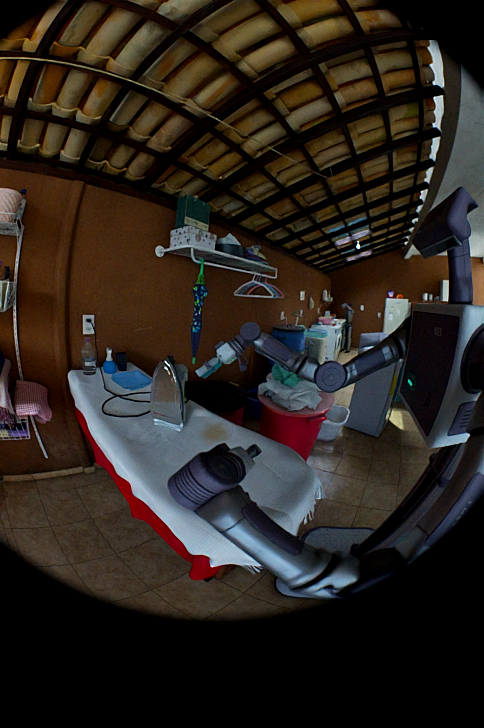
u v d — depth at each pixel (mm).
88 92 602
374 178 1591
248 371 2379
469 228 196
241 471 243
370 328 4691
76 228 1011
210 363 676
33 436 715
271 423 1152
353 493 750
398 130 881
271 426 1150
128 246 1285
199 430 629
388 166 1346
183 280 1645
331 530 395
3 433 435
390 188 1679
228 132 1106
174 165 1294
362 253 4157
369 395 1526
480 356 113
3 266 692
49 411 655
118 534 469
